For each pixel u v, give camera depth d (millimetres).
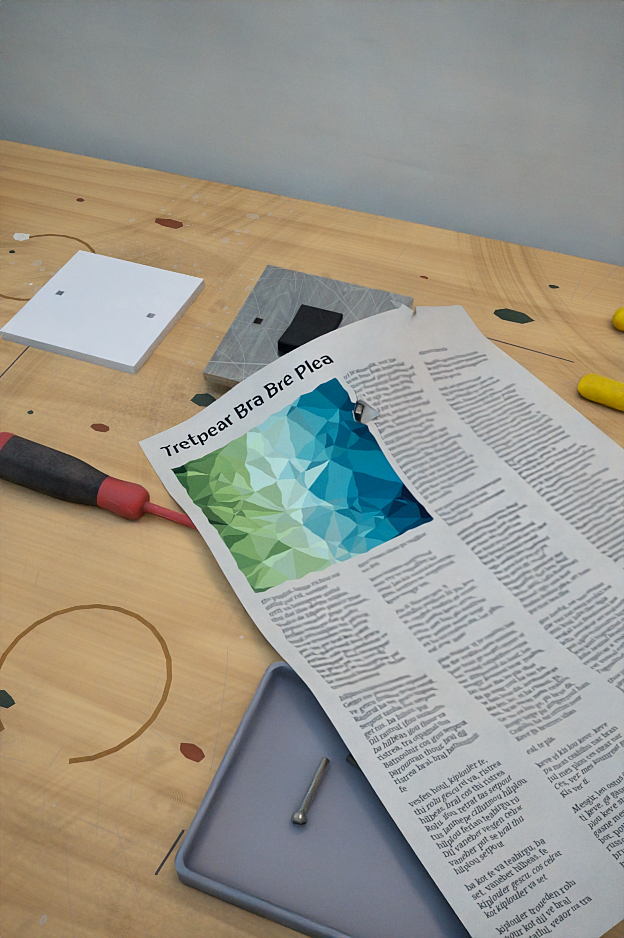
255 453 460
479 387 496
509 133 567
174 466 458
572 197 581
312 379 468
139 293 546
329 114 603
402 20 544
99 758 353
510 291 557
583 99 536
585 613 395
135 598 404
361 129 602
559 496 444
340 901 314
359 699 354
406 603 402
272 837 330
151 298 543
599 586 405
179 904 317
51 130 696
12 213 619
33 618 397
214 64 609
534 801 328
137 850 329
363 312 499
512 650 385
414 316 500
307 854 325
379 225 607
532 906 304
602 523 432
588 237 595
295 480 449
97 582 410
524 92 546
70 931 310
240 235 599
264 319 500
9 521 434
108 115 668
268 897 315
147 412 485
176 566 416
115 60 634
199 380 502
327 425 458
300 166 638
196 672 379
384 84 575
